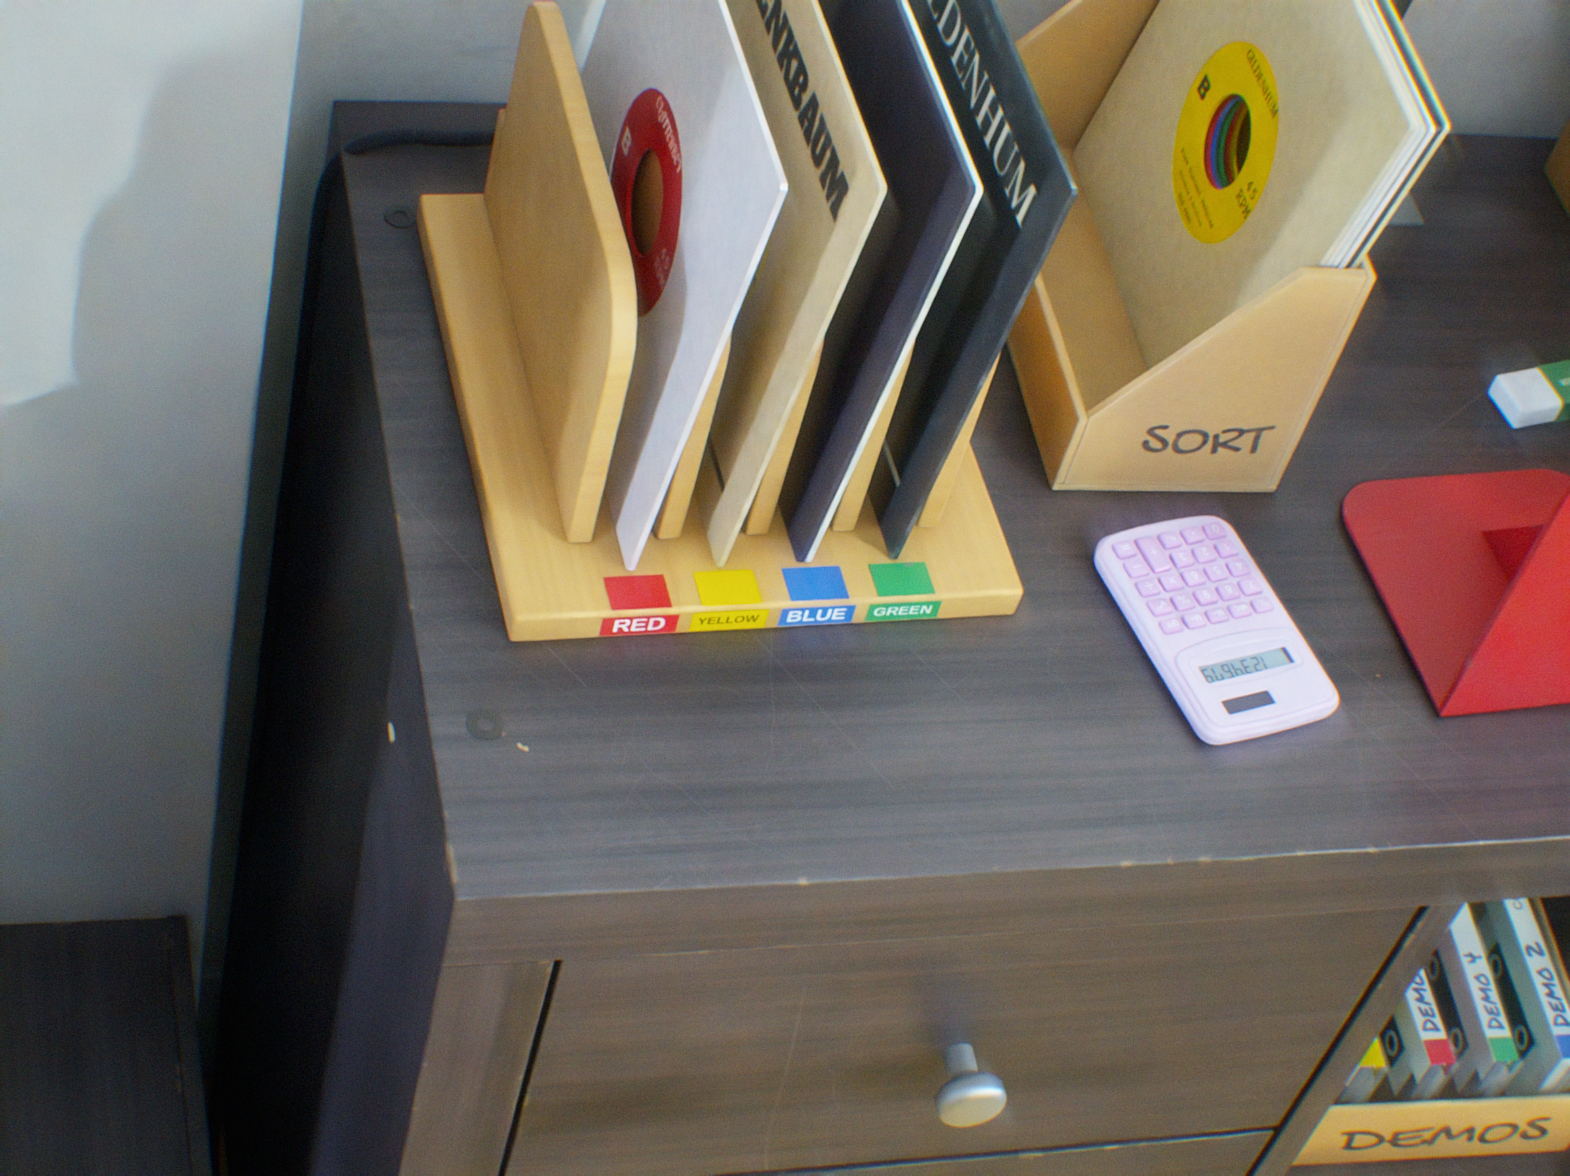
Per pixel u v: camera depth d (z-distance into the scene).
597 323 0.985
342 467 1.179
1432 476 1.181
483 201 1.146
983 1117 1.092
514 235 1.098
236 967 1.633
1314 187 1.075
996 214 0.991
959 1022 1.085
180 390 1.173
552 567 1.032
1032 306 1.147
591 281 0.990
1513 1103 1.391
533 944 0.980
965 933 1.031
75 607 1.261
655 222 1.033
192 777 1.370
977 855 1.007
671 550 1.049
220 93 1.060
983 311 0.999
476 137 1.177
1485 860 1.069
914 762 1.028
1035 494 1.126
